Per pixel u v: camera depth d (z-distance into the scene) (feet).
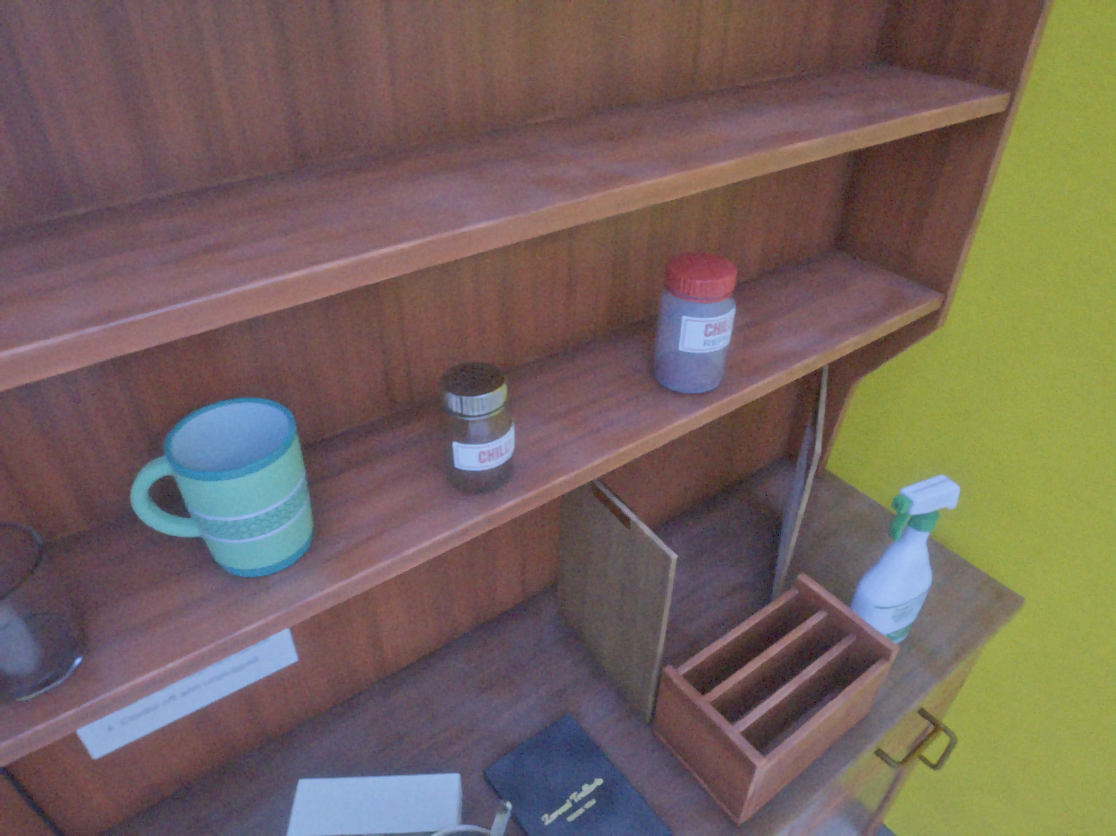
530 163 1.898
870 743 2.876
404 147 1.997
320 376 2.199
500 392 1.966
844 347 2.824
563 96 2.225
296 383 2.162
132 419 1.920
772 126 2.208
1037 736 3.897
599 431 2.353
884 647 2.748
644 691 2.858
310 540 1.936
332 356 2.190
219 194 1.707
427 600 3.003
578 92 2.250
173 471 1.668
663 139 2.081
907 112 2.377
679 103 2.406
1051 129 2.878
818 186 3.216
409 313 2.279
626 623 2.801
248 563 1.815
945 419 3.713
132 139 1.613
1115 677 3.432
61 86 1.489
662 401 2.488
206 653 1.693
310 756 2.809
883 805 4.397
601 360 2.687
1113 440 3.092
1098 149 2.771
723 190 2.860
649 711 2.882
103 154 1.594
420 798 2.542
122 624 1.733
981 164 2.835
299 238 1.508
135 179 1.655
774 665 2.850
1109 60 2.641
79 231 1.534
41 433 1.798
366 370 2.286
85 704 1.564
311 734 2.882
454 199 1.689
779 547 3.634
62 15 1.433
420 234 1.528
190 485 1.657
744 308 3.016
